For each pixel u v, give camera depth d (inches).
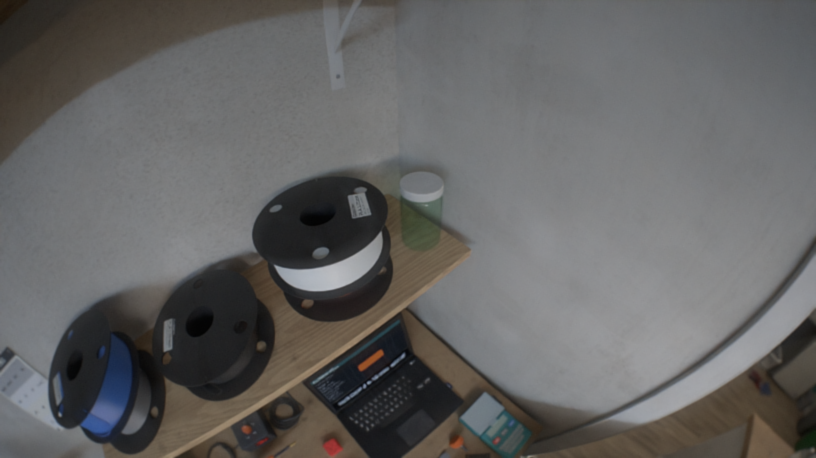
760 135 3.99
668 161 8.23
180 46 8.31
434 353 32.98
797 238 3.17
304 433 24.60
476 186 18.50
